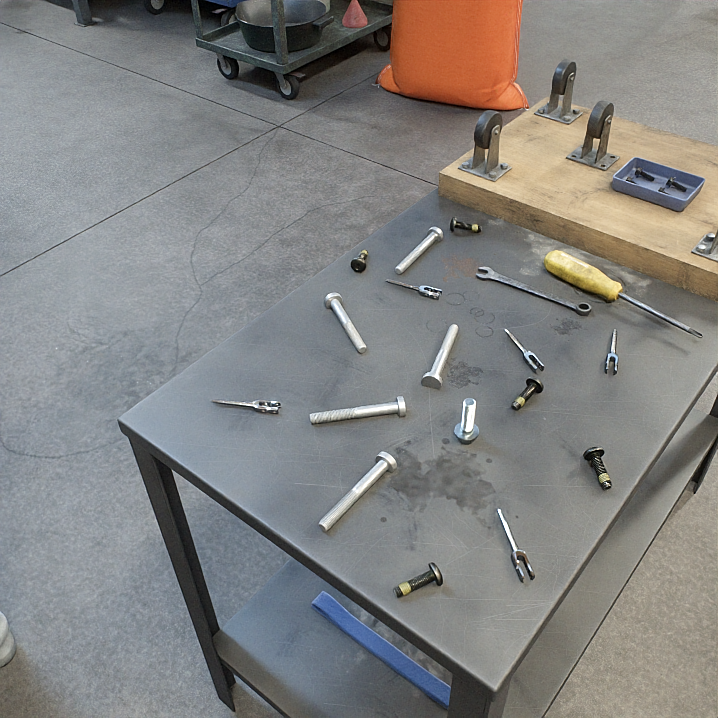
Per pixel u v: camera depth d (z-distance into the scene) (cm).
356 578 64.1
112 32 339.9
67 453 161.4
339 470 72.5
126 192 238.7
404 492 70.4
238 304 196.8
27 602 136.1
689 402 78.0
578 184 102.6
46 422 168.0
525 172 105.2
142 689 124.3
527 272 94.6
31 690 124.5
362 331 87.1
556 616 112.8
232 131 267.3
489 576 64.0
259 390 80.5
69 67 312.1
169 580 138.8
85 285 204.1
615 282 88.6
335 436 75.6
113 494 153.3
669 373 81.1
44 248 217.2
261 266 208.6
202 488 73.0
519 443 74.5
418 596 62.8
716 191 100.7
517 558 64.7
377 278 94.3
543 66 302.6
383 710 103.3
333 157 252.2
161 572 140.1
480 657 58.9
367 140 260.3
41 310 196.7
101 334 189.3
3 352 185.2
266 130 267.3
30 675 126.4
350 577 64.2
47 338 188.6
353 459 73.5
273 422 77.2
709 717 119.1
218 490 71.1
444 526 67.7
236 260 210.9
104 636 131.1
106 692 124.0
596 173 104.7
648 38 321.8
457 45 257.3
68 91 295.0
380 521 68.2
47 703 122.9
